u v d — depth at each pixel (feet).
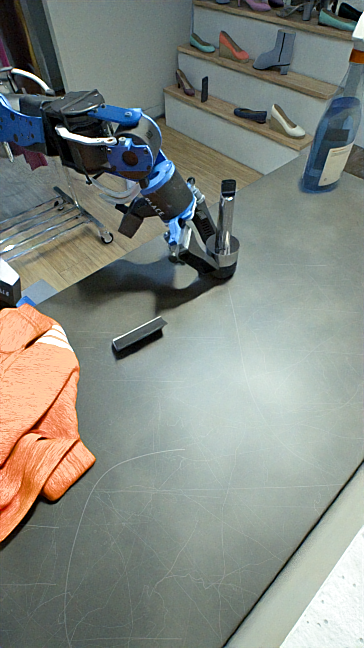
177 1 8.138
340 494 1.163
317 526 1.093
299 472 1.188
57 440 1.197
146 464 1.210
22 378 1.309
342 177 2.336
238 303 1.660
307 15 6.506
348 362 1.452
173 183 1.372
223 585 1.001
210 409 1.332
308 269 1.797
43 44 10.164
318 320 1.591
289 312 1.622
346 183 2.290
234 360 1.465
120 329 1.574
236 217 2.078
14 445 1.163
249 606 0.972
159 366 1.452
